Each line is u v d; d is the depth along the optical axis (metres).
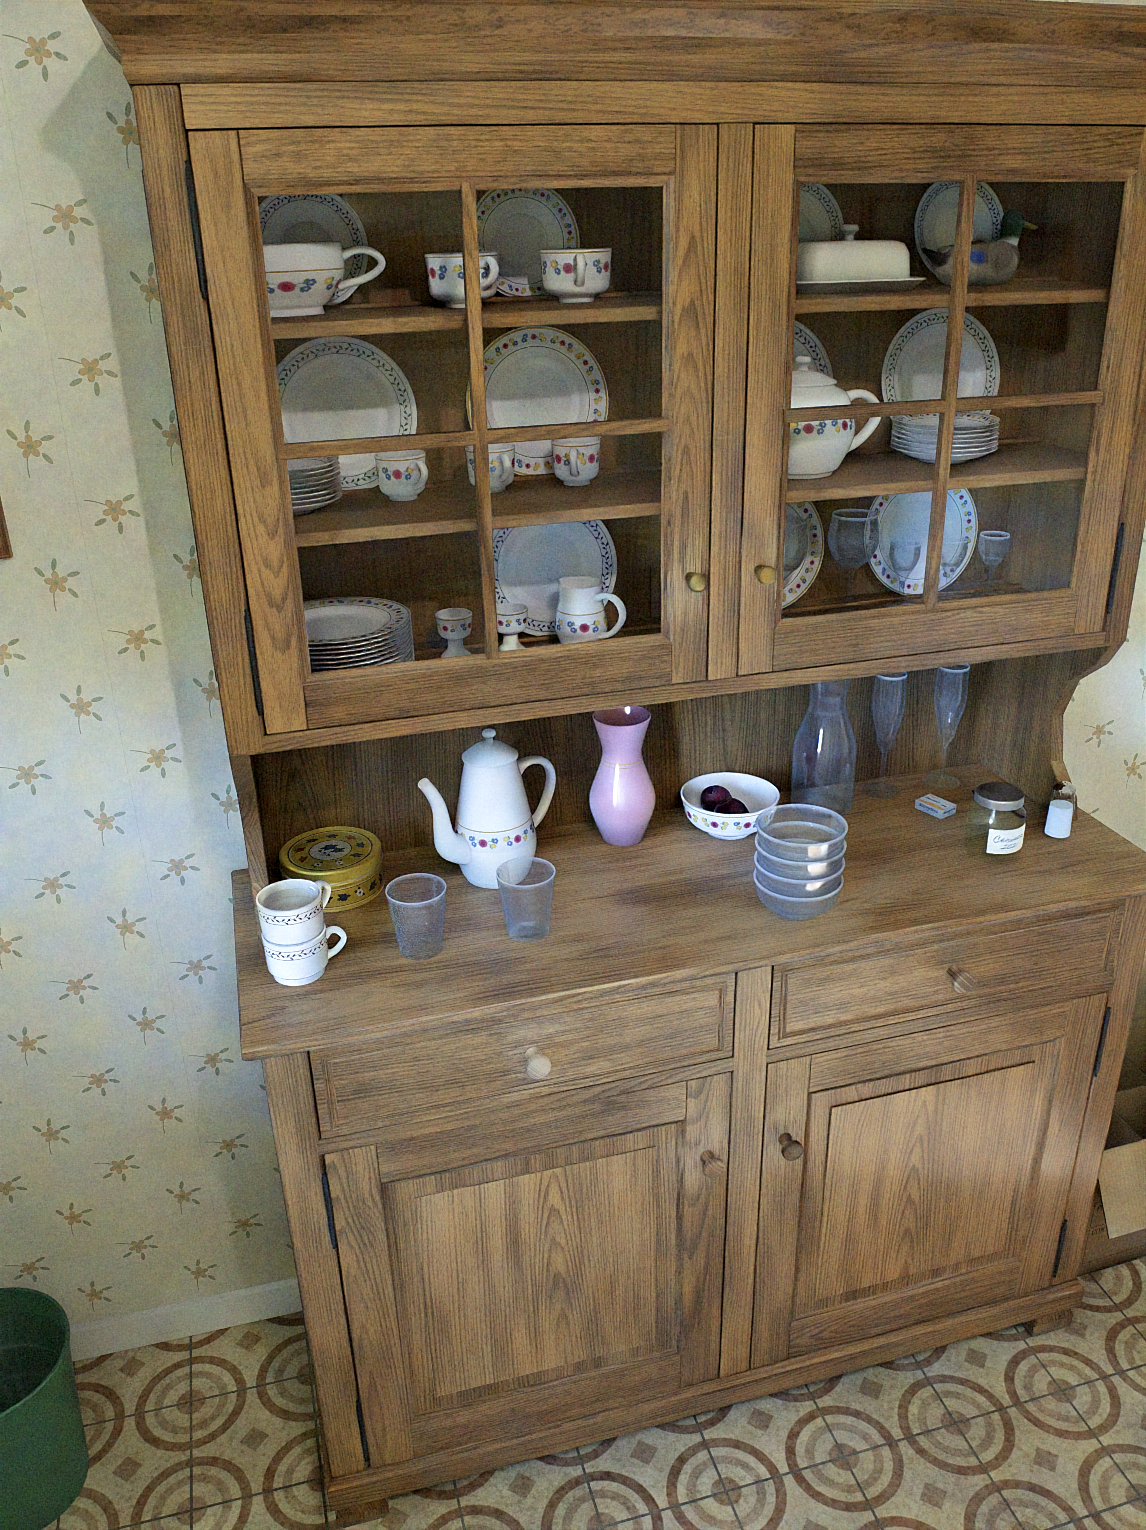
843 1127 1.739
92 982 1.823
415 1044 1.476
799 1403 1.977
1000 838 1.719
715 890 1.699
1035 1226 1.947
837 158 1.332
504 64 1.202
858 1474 1.859
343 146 1.198
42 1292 1.863
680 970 1.522
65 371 1.489
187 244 1.195
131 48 1.111
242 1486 1.866
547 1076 1.553
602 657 1.494
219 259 1.208
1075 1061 1.815
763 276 1.361
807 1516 1.800
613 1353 1.805
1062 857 1.757
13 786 1.674
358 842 1.729
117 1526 1.808
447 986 1.503
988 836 1.724
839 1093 1.716
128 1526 1.808
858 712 1.960
